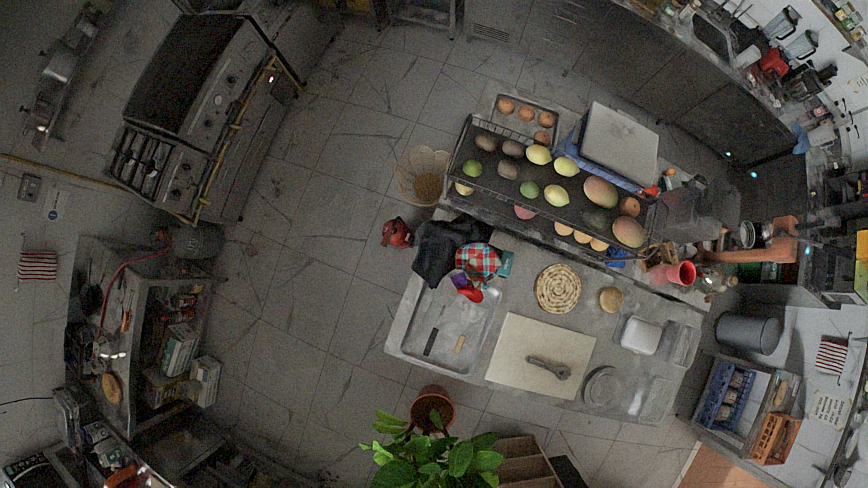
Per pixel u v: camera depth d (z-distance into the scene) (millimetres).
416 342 1071
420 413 1667
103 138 1024
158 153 1163
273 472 1681
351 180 2008
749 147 1581
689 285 1061
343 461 1842
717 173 2035
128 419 1037
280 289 1946
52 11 433
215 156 1436
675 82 1521
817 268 1032
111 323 1084
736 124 1477
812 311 1198
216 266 1956
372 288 1950
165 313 1754
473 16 1774
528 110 1075
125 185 1150
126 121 1146
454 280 1066
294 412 1872
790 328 1364
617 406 1049
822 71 827
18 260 627
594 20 1405
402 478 987
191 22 1210
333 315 1934
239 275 1952
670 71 1462
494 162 853
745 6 1002
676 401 1875
